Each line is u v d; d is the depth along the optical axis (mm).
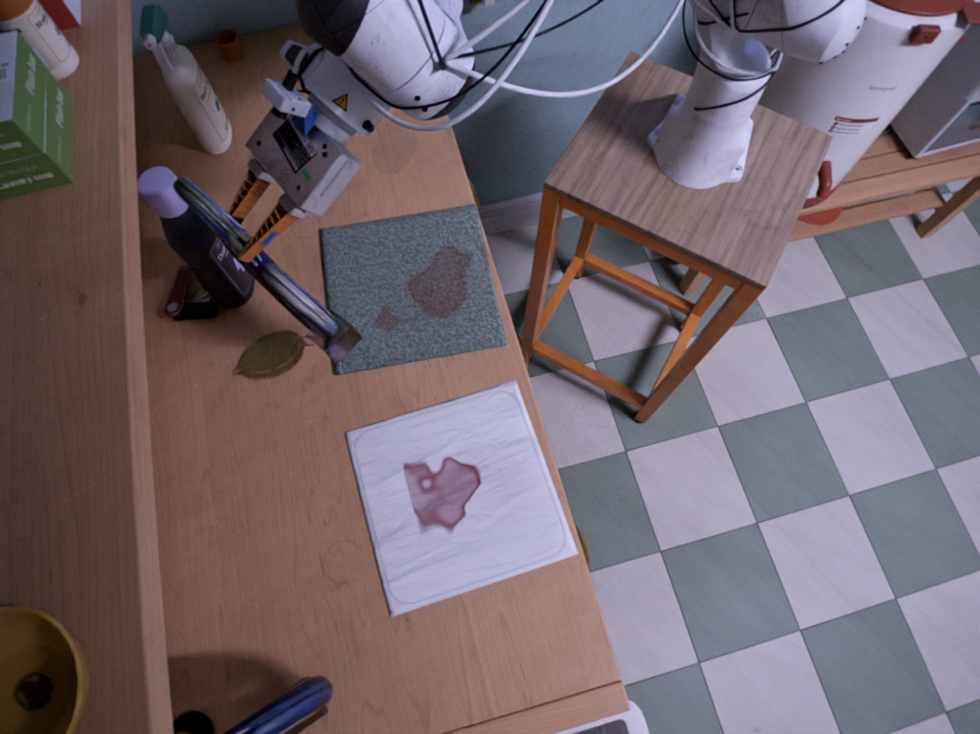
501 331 942
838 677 1570
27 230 463
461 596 806
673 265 2027
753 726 1529
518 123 1632
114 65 527
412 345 934
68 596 366
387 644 784
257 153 679
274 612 797
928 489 1752
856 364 1898
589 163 1102
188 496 853
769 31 781
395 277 979
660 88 1170
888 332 1939
